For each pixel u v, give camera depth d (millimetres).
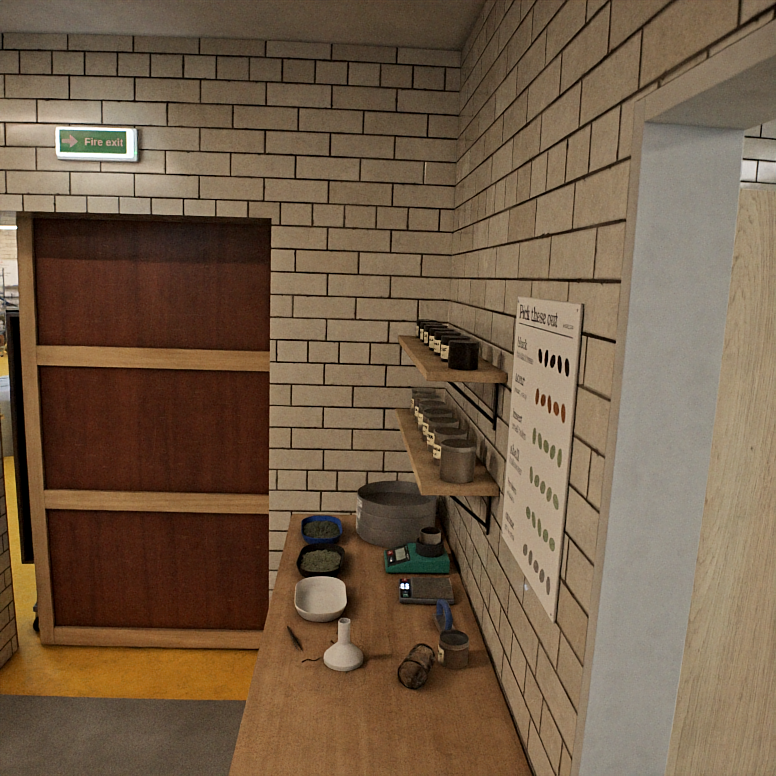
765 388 1040
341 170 2477
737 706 1137
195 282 2912
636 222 897
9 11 2116
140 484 3047
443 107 2461
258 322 2957
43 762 2369
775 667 1128
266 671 1583
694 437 953
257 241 2899
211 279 2914
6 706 2669
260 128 2434
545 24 1341
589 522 1040
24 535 3424
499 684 1589
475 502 1959
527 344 1409
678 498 968
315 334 2573
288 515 2688
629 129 920
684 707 1130
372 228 2520
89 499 3019
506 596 1553
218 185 2459
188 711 2719
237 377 2993
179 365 2943
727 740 1148
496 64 1811
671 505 969
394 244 2535
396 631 1792
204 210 2471
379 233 2524
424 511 2365
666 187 891
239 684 2924
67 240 2847
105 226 2848
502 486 1629
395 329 2589
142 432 3008
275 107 2425
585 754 1032
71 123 2389
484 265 1921
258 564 3146
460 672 1610
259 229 2891
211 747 2512
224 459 3052
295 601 1868
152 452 3026
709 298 920
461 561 2161
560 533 1157
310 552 2258
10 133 2380
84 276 2877
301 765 1273
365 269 2544
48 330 2906
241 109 2419
